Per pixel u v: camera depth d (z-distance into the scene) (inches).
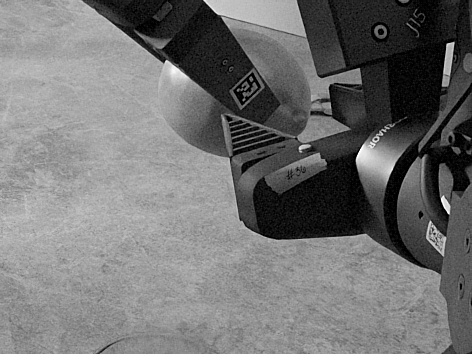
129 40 51.33
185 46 24.59
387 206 20.81
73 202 39.66
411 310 35.79
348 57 20.53
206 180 41.55
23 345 33.03
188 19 24.42
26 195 39.83
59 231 38.10
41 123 44.27
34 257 36.74
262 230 22.26
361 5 20.64
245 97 26.58
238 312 35.07
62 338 33.42
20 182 40.52
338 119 27.12
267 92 26.95
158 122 45.01
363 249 38.49
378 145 21.37
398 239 21.02
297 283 36.57
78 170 41.50
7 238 37.53
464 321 16.72
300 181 21.85
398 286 36.83
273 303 35.59
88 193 40.23
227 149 26.53
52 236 37.82
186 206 39.97
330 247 38.45
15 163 41.59
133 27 30.03
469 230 16.94
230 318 34.79
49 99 45.99
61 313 34.41
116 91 47.01
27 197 39.72
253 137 24.21
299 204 21.98
